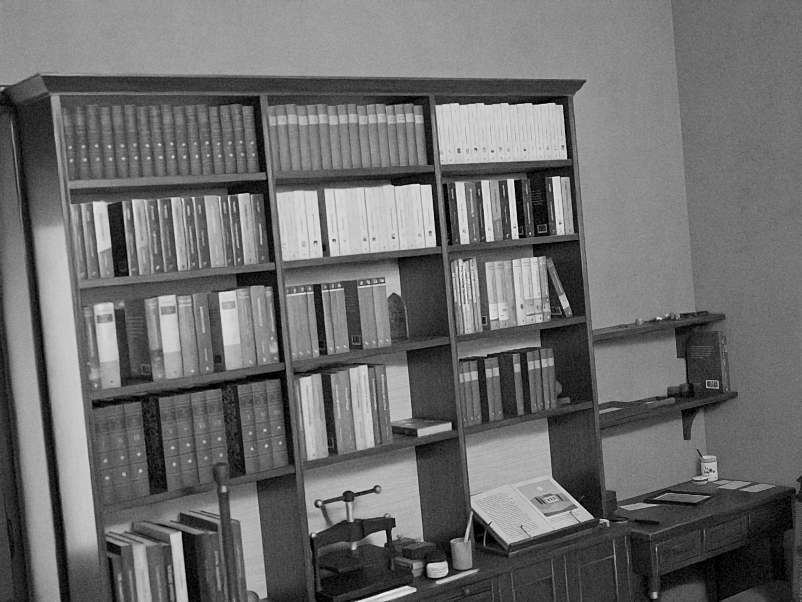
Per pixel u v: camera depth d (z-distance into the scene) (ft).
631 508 14.256
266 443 10.903
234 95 10.705
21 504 11.108
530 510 12.899
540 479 13.480
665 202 15.361
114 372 10.044
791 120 14.235
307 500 12.005
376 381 11.663
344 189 11.465
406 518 12.739
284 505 11.259
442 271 12.131
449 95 12.157
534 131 12.947
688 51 15.341
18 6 10.399
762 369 14.931
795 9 14.040
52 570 10.616
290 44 12.041
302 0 12.133
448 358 12.198
